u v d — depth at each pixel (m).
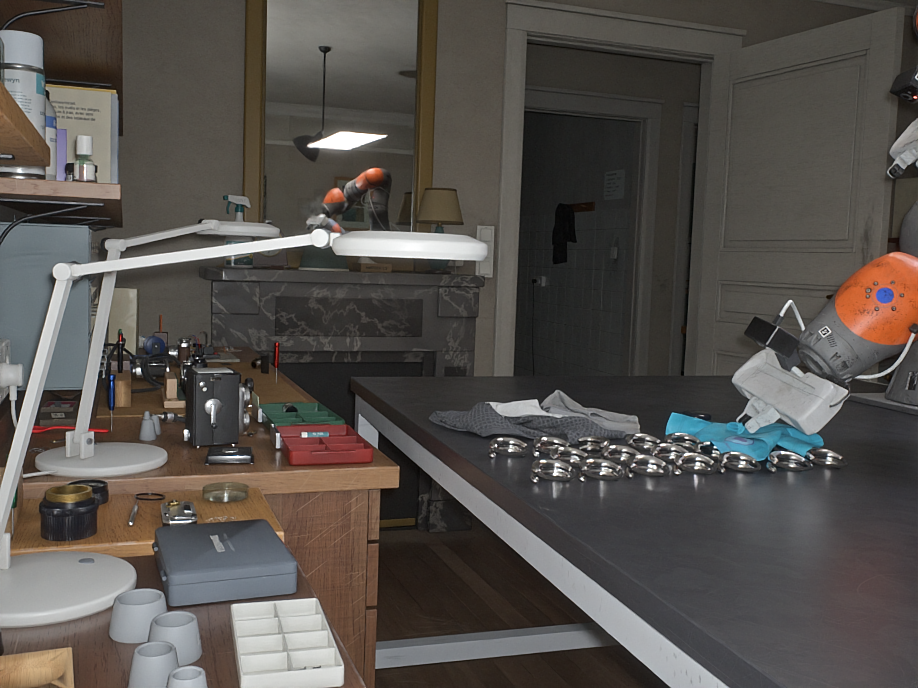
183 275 3.581
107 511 1.227
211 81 3.551
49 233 1.483
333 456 1.457
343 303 3.539
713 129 4.253
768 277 3.949
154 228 3.529
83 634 0.860
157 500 1.290
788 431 1.400
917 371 1.846
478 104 3.926
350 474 1.441
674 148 6.270
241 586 0.955
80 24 1.529
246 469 1.407
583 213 7.241
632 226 6.338
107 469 1.328
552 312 7.757
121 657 0.814
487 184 3.973
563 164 7.575
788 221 3.854
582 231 7.256
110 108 1.934
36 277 1.482
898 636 0.693
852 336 1.314
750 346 4.048
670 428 1.431
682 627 0.722
